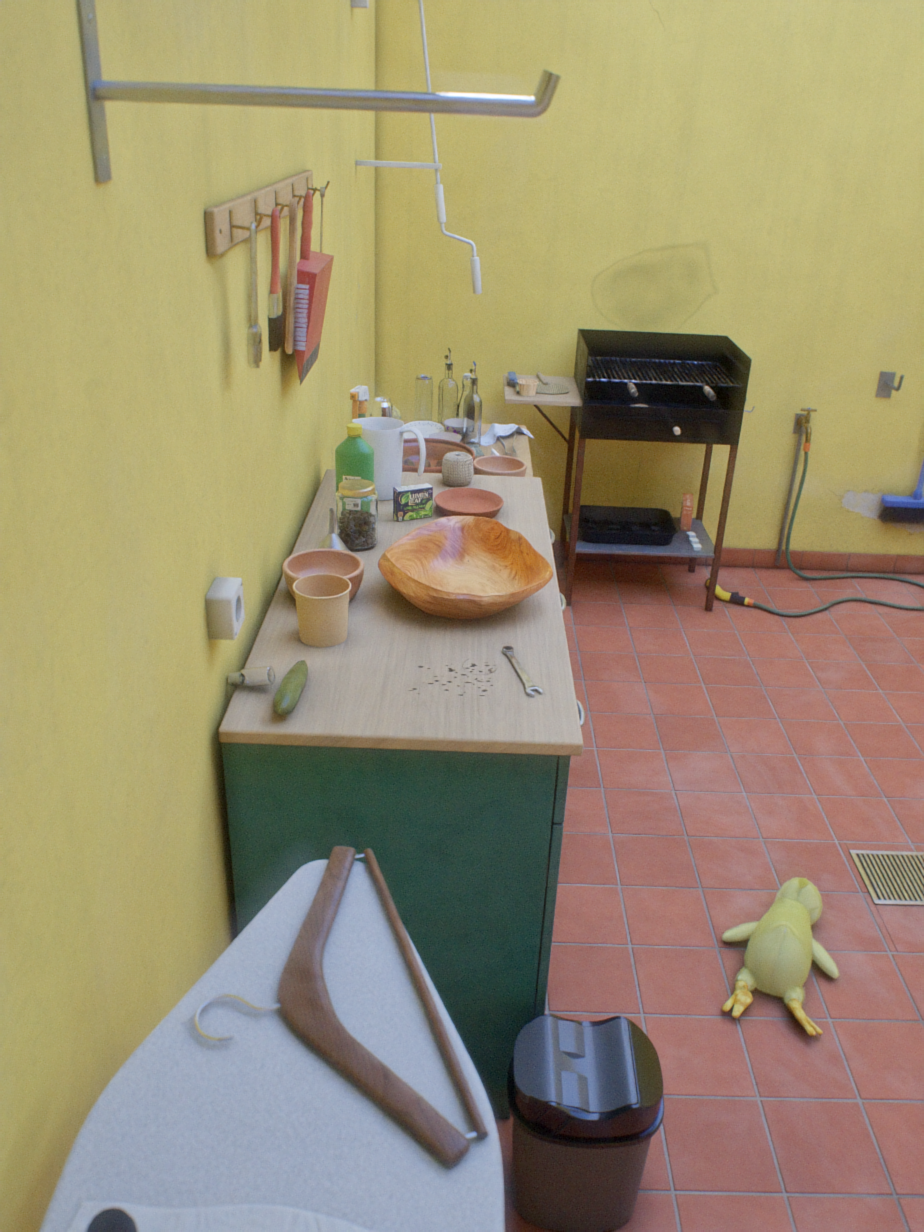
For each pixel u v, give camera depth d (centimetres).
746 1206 177.9
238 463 164.5
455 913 168.6
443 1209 84.7
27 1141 89.5
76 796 99.0
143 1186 85.3
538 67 348.7
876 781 295.4
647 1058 167.2
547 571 185.8
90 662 101.5
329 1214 83.9
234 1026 100.7
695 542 389.2
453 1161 87.7
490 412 403.1
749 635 374.7
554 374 396.2
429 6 340.6
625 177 364.3
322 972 106.0
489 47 346.1
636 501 419.4
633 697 332.0
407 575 182.7
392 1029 101.2
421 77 350.3
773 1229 174.2
